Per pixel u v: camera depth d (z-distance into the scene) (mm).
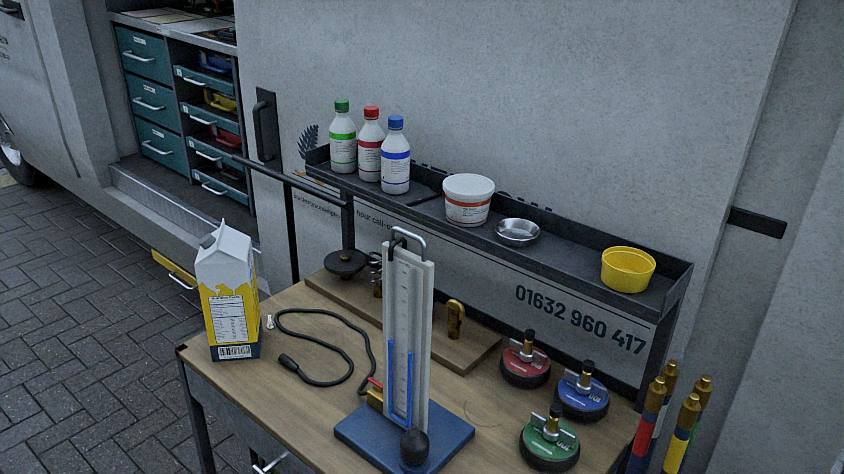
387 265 869
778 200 913
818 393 929
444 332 1227
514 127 1120
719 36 852
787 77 860
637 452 914
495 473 955
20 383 2296
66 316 2659
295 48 1450
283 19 1455
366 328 1264
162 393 2266
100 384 2298
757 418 1010
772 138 894
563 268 982
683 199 959
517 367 1117
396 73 1266
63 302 2743
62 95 2533
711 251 957
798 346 923
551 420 949
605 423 1051
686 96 906
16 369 2364
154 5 2544
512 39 1073
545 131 1081
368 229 1510
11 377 2322
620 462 1112
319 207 1611
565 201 1101
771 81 858
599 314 1144
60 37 2354
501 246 1016
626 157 998
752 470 1052
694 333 1081
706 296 1040
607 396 1058
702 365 1093
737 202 952
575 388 1073
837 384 905
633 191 1009
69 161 2772
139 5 2498
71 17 2360
